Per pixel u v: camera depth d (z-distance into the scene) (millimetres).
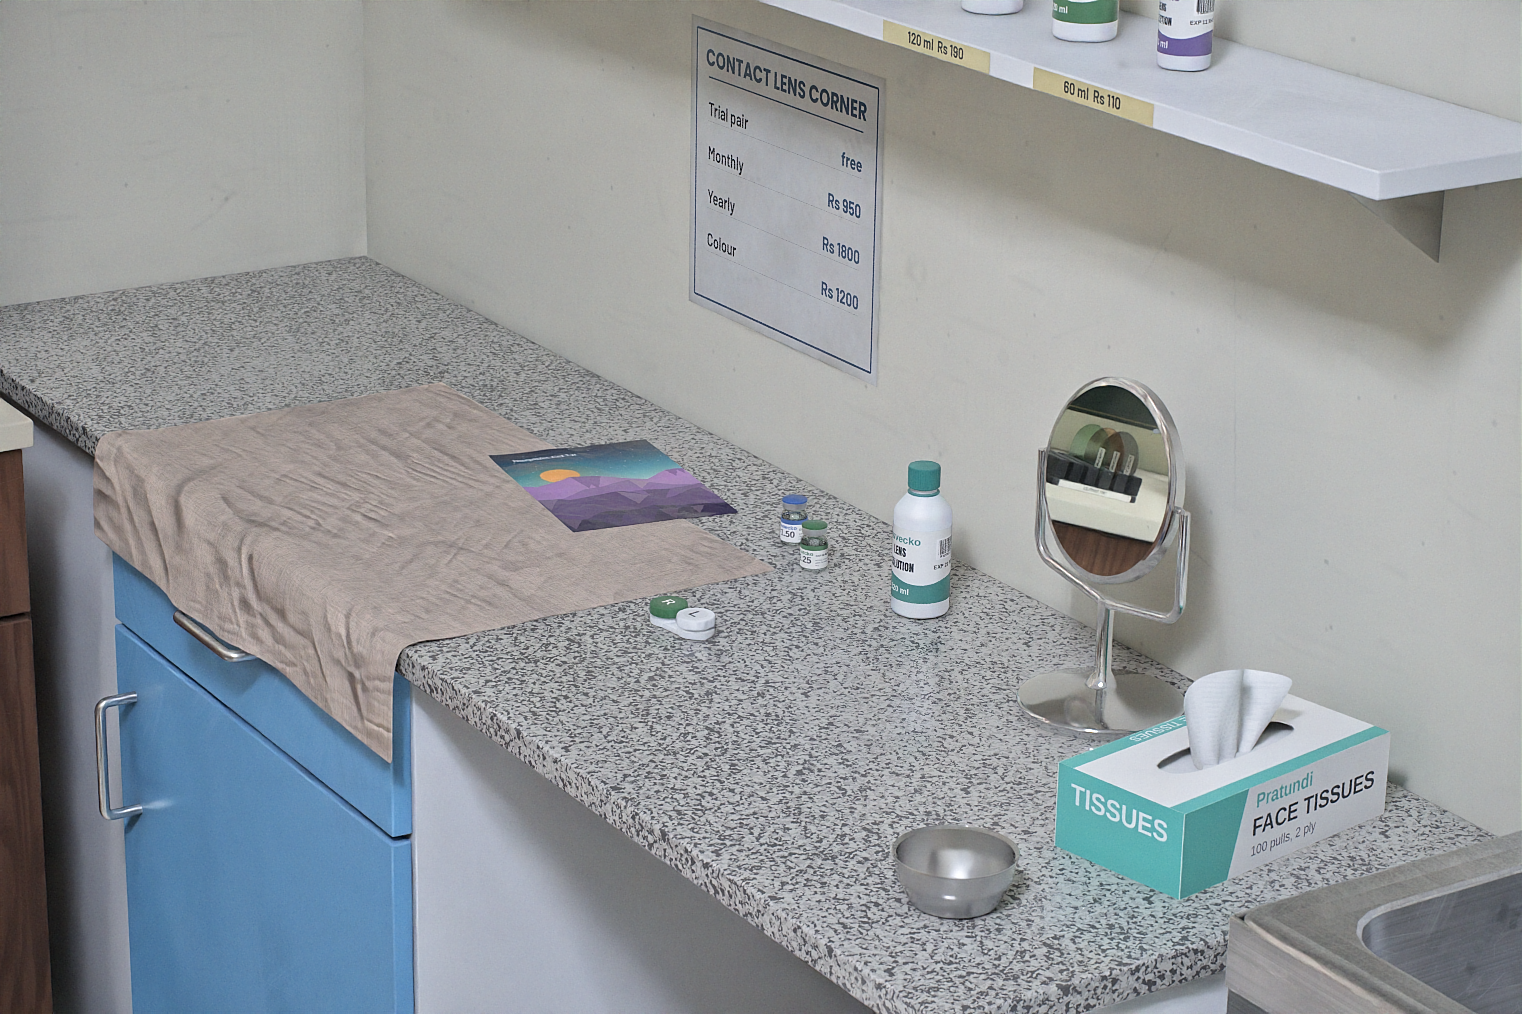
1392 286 2386
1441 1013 1933
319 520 2933
